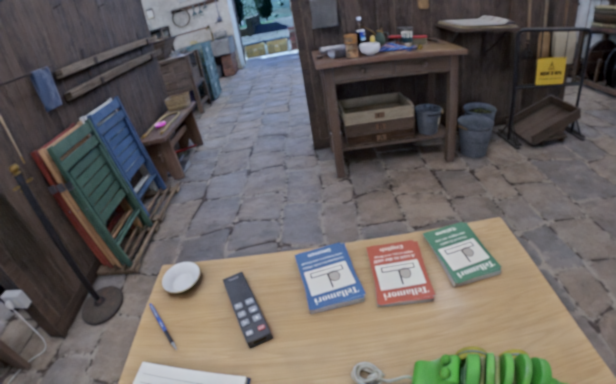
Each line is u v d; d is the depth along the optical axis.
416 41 2.123
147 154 2.453
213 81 5.007
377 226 1.880
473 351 0.390
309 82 2.545
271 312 0.573
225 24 6.521
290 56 7.466
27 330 1.503
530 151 2.294
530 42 2.329
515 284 0.518
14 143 1.274
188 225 2.198
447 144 2.279
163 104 3.200
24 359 1.263
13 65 1.305
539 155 2.224
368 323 0.521
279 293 0.609
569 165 2.041
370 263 0.623
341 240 1.835
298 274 0.644
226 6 6.310
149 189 2.739
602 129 2.416
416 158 2.469
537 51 2.291
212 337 0.541
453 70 1.974
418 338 0.478
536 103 2.500
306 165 2.651
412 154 2.531
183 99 3.083
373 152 2.659
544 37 2.218
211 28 6.548
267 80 5.576
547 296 0.478
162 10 6.240
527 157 2.230
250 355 0.502
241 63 7.043
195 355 0.511
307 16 2.268
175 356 0.512
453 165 2.301
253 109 4.209
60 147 1.480
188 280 0.661
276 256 0.698
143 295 1.678
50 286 1.432
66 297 1.536
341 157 2.307
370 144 2.327
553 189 1.853
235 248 1.920
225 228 2.108
